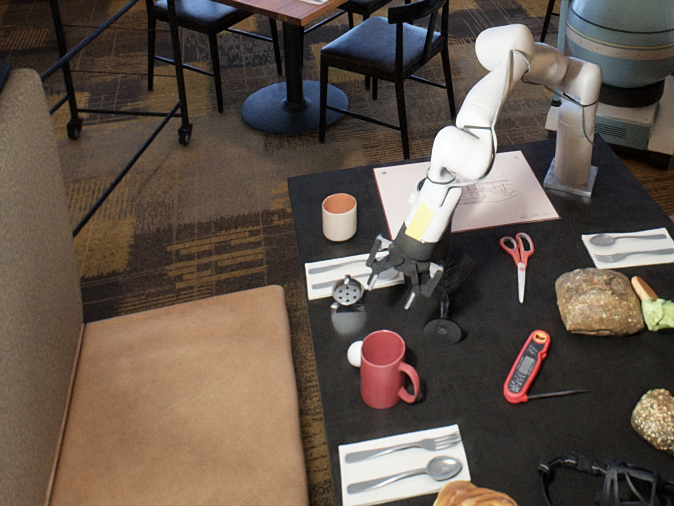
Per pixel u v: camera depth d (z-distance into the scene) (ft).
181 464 5.717
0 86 5.543
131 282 9.260
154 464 5.719
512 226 6.409
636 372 5.190
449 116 12.527
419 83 13.476
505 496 4.343
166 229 10.063
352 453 4.632
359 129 12.146
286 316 6.935
